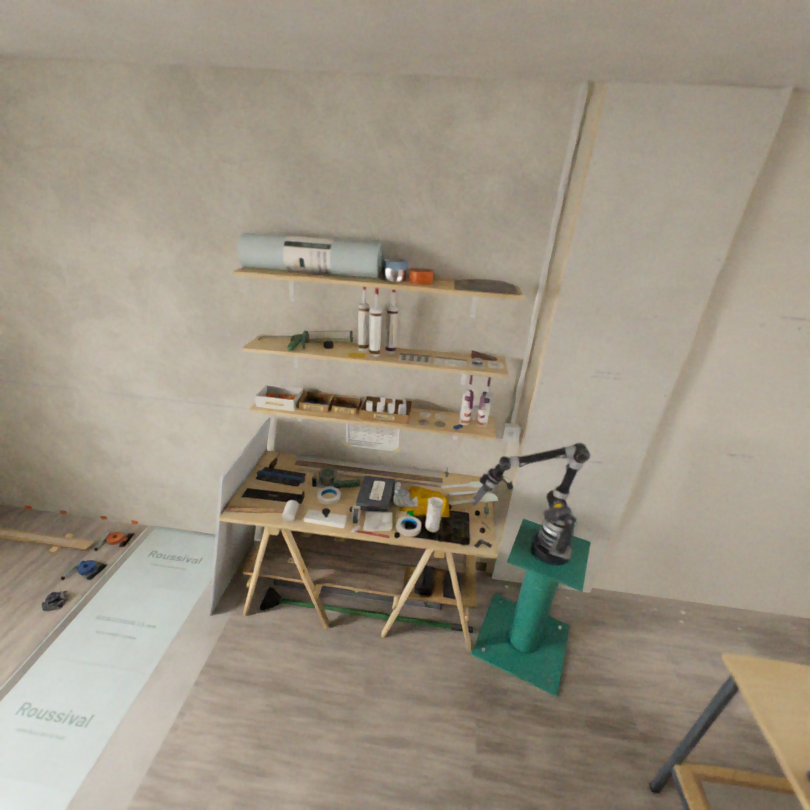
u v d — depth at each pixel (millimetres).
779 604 2597
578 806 1756
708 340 1931
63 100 1811
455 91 1625
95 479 2846
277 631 2351
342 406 2243
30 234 2107
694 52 1172
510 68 1449
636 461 2212
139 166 1895
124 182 1935
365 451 2459
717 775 1669
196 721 1948
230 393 2392
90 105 1806
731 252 1757
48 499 2998
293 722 1967
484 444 2336
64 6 1125
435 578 2352
